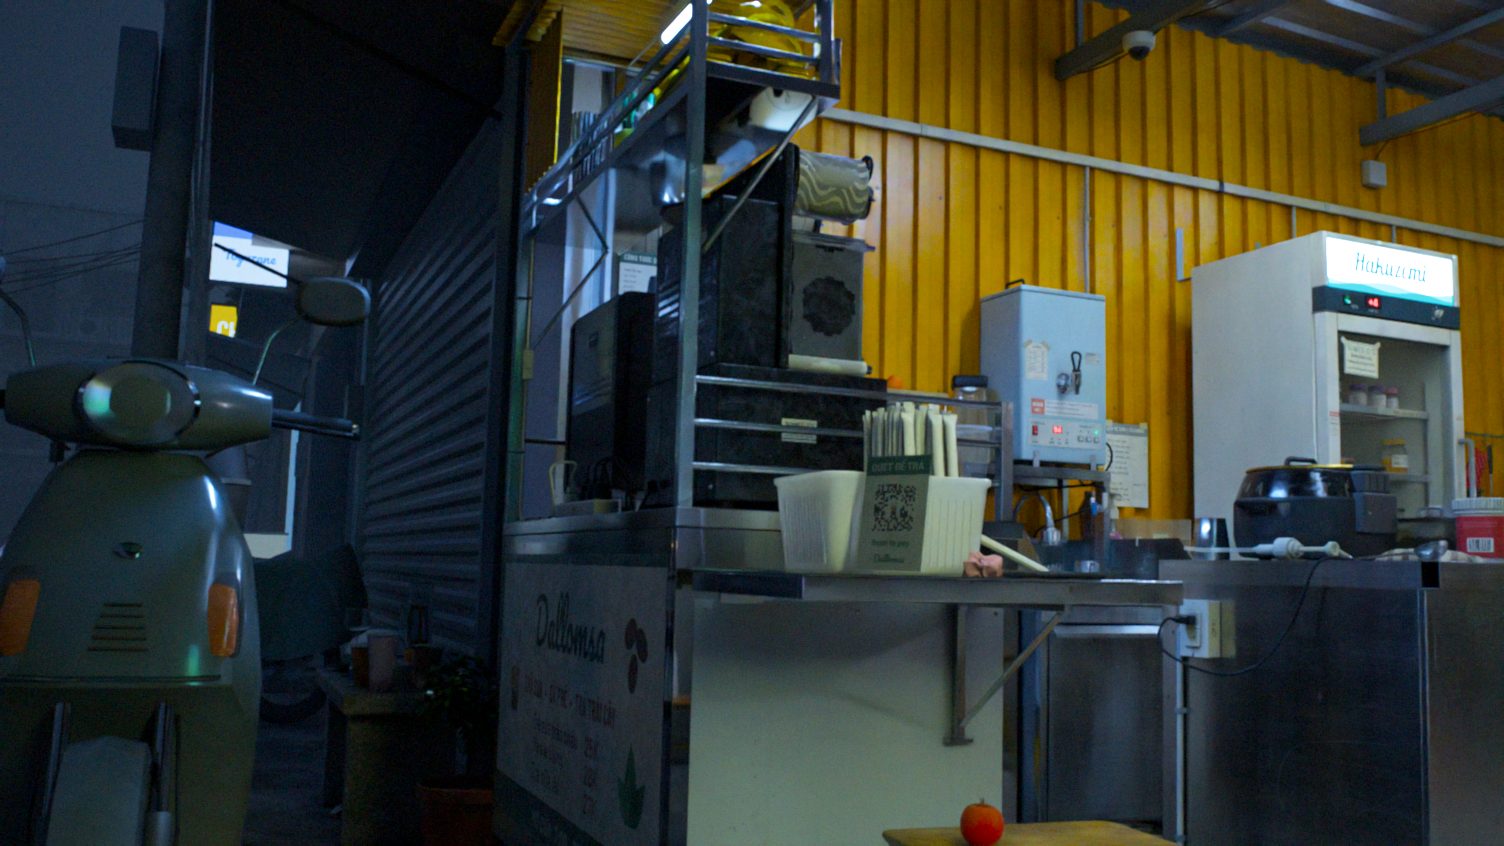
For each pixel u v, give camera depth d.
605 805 2.087
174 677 1.879
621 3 2.845
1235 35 5.115
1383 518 2.581
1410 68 5.273
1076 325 4.240
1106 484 4.216
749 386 1.942
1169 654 2.618
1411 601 2.240
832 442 2.032
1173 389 4.746
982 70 4.523
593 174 2.516
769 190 2.101
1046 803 3.530
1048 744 3.548
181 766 1.941
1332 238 4.050
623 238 2.954
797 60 2.027
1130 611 3.704
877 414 1.932
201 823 1.965
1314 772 2.408
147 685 1.865
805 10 2.784
